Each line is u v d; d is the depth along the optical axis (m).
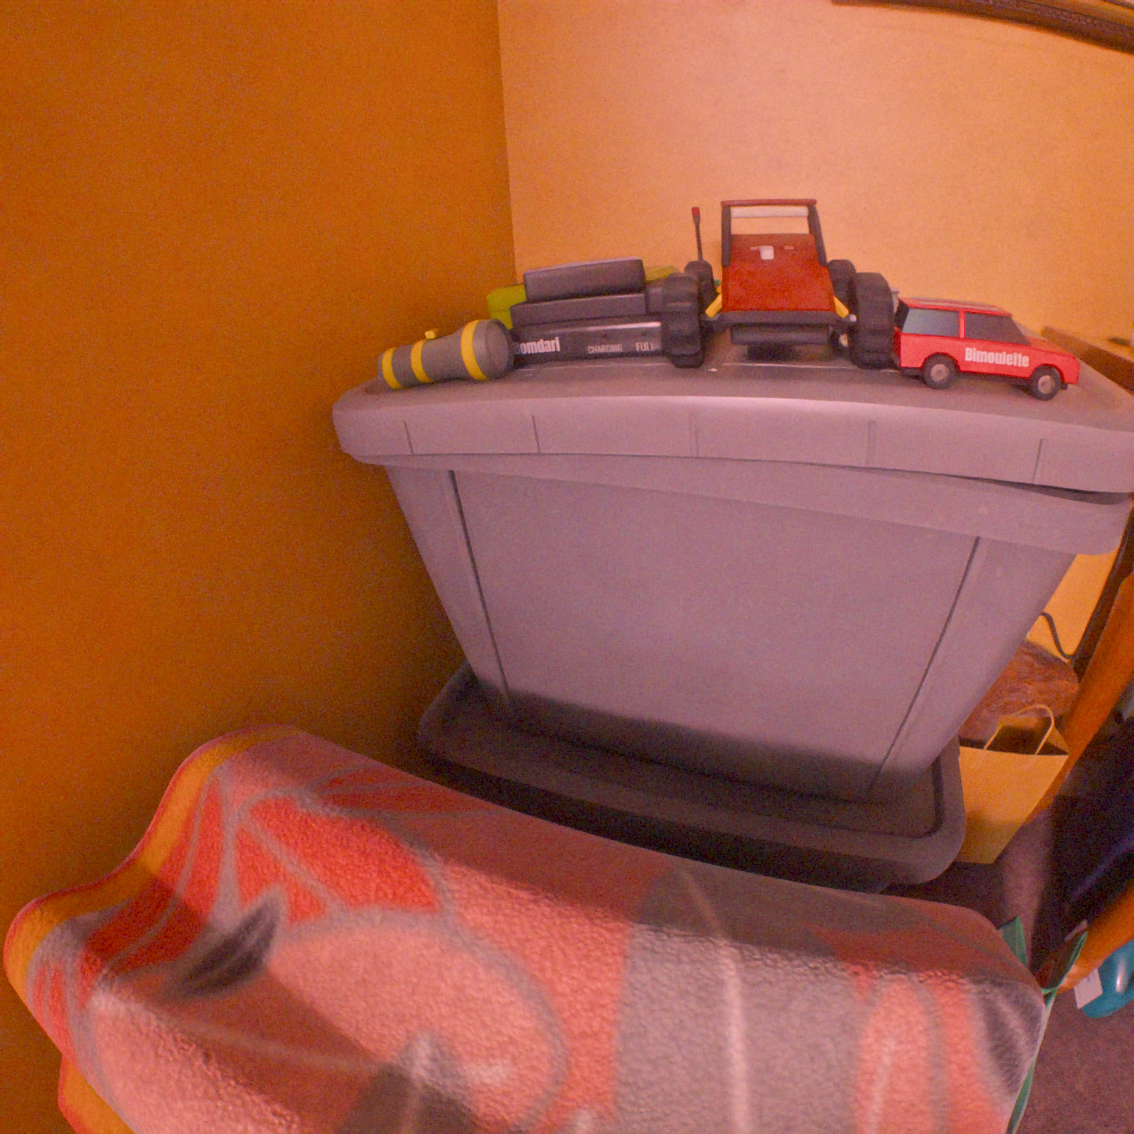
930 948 0.210
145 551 0.332
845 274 0.392
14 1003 0.207
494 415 0.346
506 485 0.404
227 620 0.409
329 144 0.394
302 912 0.251
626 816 0.509
